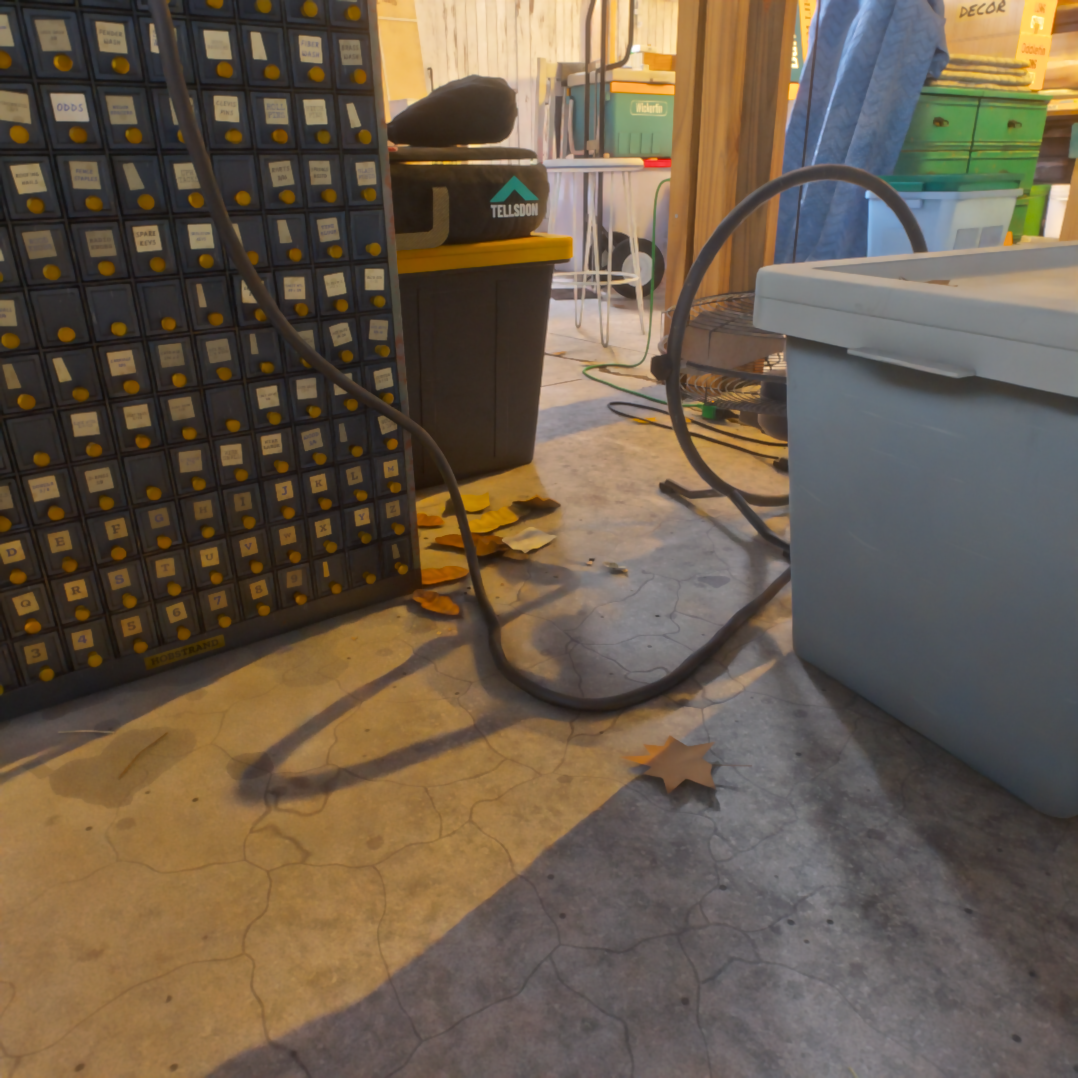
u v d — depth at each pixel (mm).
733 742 845
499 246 1397
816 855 705
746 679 948
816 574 917
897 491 785
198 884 687
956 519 736
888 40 3452
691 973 604
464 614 1097
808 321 780
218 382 914
